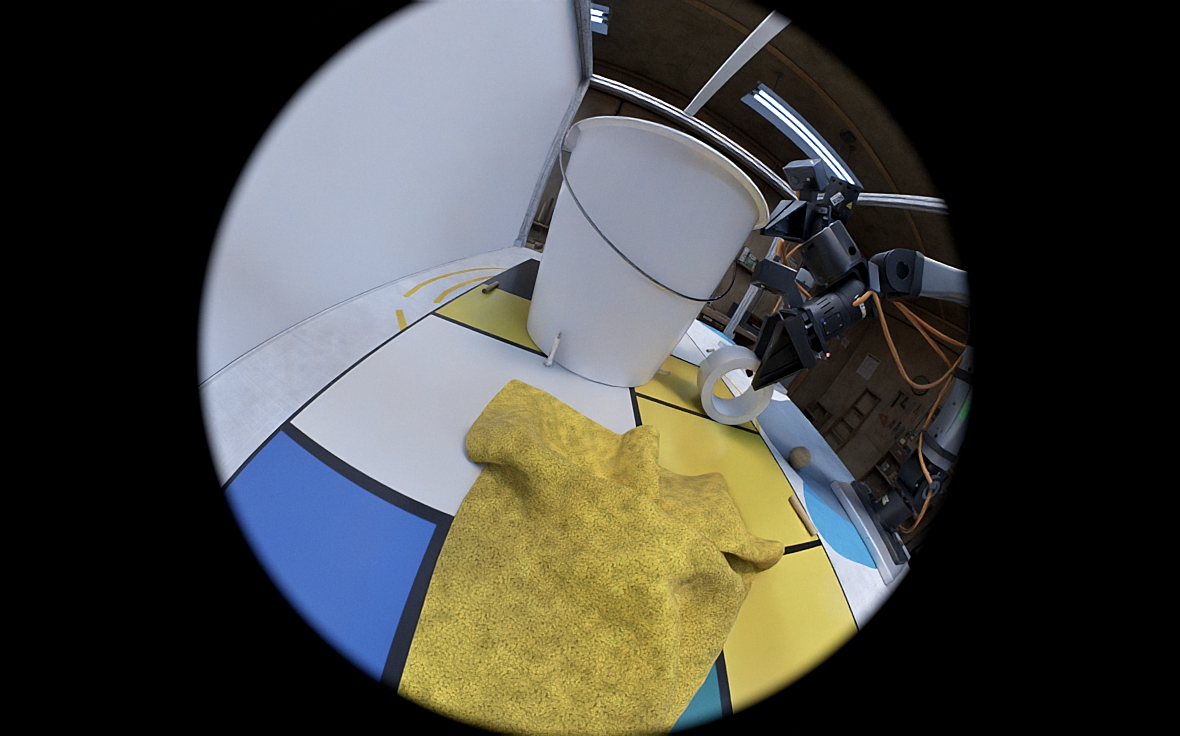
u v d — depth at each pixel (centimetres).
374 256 24.2
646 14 74.7
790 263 240.9
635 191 18.4
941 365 129.4
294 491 6.7
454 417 16.9
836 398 308.8
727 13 50.1
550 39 28.2
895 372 206.8
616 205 19.6
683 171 16.5
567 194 22.9
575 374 28.7
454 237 43.3
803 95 81.8
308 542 5.4
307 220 12.4
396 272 30.3
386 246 25.8
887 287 17.2
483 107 28.3
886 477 164.4
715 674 5.9
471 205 43.7
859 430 246.3
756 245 236.0
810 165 22.1
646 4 65.1
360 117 11.6
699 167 16.1
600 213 20.5
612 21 90.0
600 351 26.5
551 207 229.8
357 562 6.3
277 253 10.5
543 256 28.4
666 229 19.4
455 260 48.2
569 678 5.1
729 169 15.8
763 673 5.3
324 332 16.6
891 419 195.6
